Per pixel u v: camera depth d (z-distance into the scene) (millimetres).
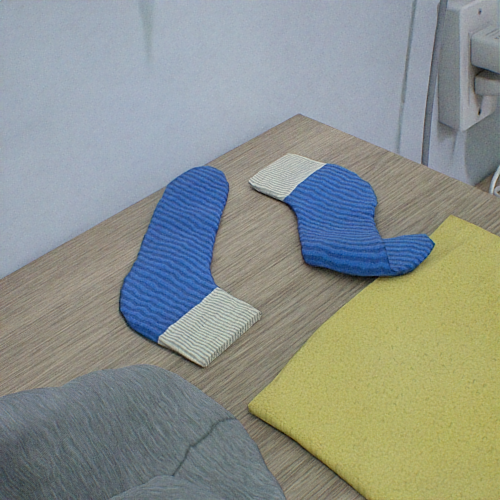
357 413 471
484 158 1058
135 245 651
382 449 445
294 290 580
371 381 489
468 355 498
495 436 443
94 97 666
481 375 483
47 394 409
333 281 583
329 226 629
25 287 623
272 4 764
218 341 538
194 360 529
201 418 463
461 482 419
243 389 507
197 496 380
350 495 432
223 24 733
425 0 905
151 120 708
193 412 464
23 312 598
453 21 910
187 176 719
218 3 724
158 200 703
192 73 724
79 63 649
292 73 802
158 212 677
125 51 674
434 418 460
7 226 642
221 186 698
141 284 599
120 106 684
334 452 447
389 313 538
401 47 898
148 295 587
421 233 617
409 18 895
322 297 570
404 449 445
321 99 837
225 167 735
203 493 386
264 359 526
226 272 607
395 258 574
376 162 710
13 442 386
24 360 553
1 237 641
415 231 620
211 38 728
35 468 392
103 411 431
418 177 682
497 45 891
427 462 435
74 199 677
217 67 741
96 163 683
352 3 832
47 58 629
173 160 734
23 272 640
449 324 521
